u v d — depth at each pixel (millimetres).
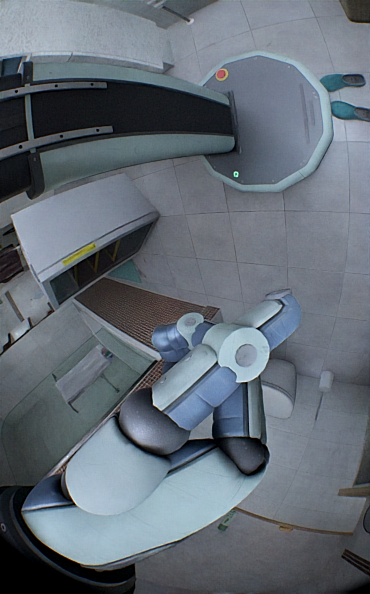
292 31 418
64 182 220
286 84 425
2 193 137
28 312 1748
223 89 516
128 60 500
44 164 171
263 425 53
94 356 1127
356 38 315
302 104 439
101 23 309
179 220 1236
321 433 918
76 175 228
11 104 99
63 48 263
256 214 964
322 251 879
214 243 1186
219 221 1093
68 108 170
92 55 368
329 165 683
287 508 508
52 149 173
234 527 492
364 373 1064
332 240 829
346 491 238
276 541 337
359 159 604
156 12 422
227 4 410
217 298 1416
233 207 1008
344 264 847
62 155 189
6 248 2510
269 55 388
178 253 1390
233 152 619
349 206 719
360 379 1107
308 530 319
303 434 954
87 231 909
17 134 125
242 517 562
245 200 956
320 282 958
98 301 1841
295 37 432
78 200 946
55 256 747
